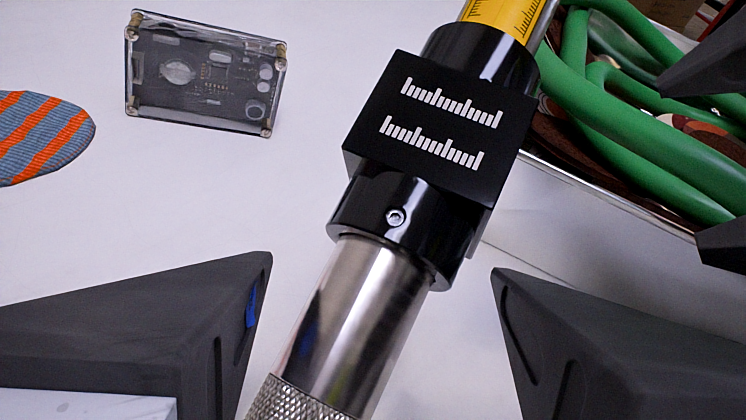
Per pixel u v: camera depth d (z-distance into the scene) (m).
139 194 0.224
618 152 0.265
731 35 0.098
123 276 0.195
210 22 0.339
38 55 0.264
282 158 0.269
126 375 0.053
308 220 0.245
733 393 0.056
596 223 0.234
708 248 0.069
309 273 0.223
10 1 0.288
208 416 0.070
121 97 0.262
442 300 0.237
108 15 0.308
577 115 0.237
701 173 0.203
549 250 0.259
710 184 0.203
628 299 0.262
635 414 0.056
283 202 0.248
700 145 0.206
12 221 0.196
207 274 0.088
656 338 0.071
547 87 0.249
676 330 0.076
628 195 0.225
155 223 0.216
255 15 0.365
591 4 0.379
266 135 0.273
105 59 0.279
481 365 0.219
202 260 0.211
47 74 0.257
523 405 0.089
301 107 0.306
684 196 0.244
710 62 0.098
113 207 0.215
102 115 0.249
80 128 0.235
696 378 0.058
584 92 0.233
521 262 0.272
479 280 0.253
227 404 0.078
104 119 0.248
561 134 0.306
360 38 0.391
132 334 0.058
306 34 0.369
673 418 0.056
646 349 0.066
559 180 0.222
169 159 0.243
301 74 0.331
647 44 0.410
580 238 0.245
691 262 0.229
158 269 0.201
